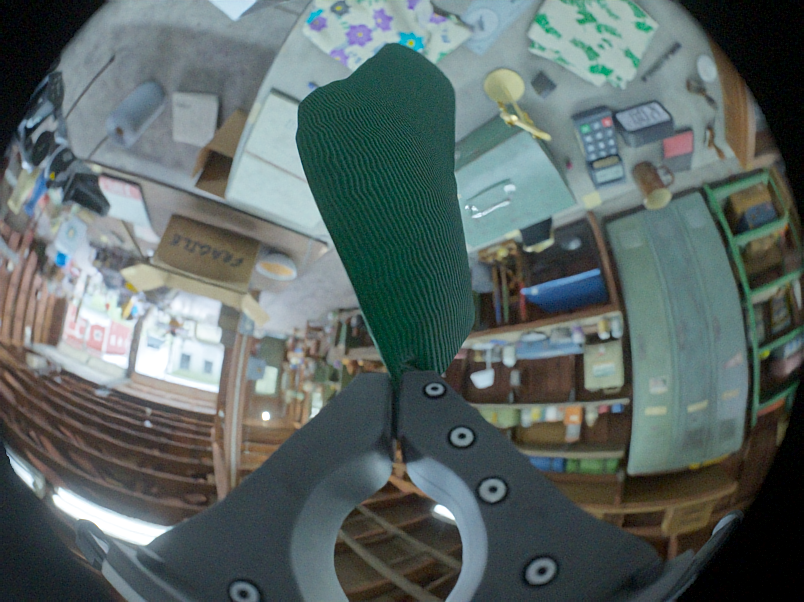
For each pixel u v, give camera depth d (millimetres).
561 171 425
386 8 181
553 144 396
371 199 74
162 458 1830
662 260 1034
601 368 1423
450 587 1111
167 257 644
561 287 1548
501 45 232
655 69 124
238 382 1226
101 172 378
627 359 1470
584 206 543
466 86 322
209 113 877
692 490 400
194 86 715
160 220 697
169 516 1000
